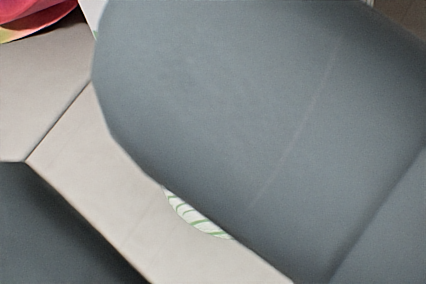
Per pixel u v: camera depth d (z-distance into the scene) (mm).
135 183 275
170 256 255
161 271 252
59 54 318
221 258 253
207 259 253
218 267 251
